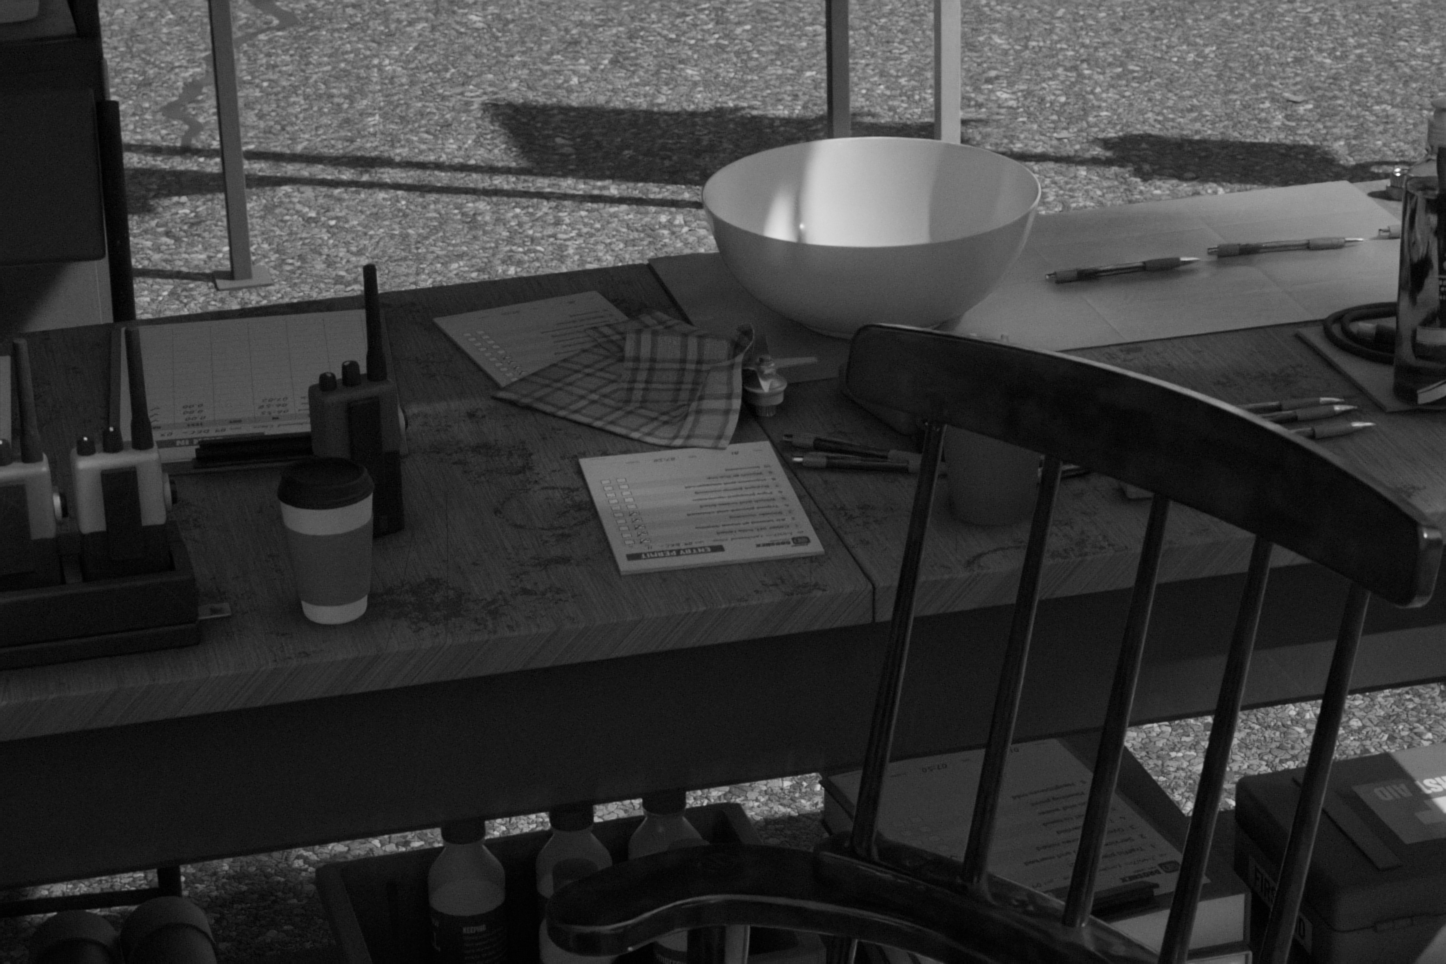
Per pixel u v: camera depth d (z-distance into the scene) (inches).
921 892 89.79
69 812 98.53
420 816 101.28
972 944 88.87
